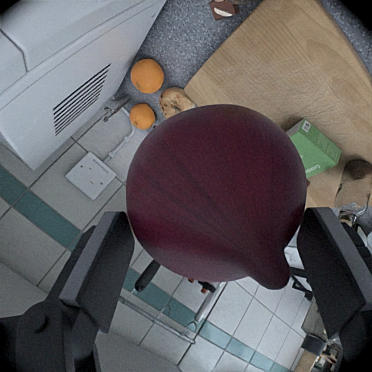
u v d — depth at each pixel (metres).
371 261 0.054
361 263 0.050
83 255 0.064
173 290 0.597
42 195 0.463
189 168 0.061
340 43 0.182
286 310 0.825
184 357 0.596
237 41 0.245
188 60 0.334
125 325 0.526
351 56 0.185
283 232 0.058
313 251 0.068
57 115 0.289
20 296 0.351
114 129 0.551
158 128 0.075
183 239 0.063
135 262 0.552
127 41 0.277
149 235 0.069
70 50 0.180
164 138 0.069
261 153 0.061
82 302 0.052
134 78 0.365
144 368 0.426
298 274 0.665
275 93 0.271
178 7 0.270
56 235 0.471
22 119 0.209
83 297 0.053
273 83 0.261
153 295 0.568
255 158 0.060
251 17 0.214
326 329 0.056
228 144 0.061
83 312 0.055
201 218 0.059
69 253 0.480
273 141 0.064
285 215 0.059
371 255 0.056
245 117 0.067
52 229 0.468
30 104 0.199
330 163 0.268
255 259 0.052
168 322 0.582
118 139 0.554
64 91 0.245
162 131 0.072
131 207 0.075
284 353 0.811
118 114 0.559
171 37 0.316
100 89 0.365
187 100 0.382
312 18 0.180
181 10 0.272
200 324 0.630
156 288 0.573
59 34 0.147
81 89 0.288
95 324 0.060
